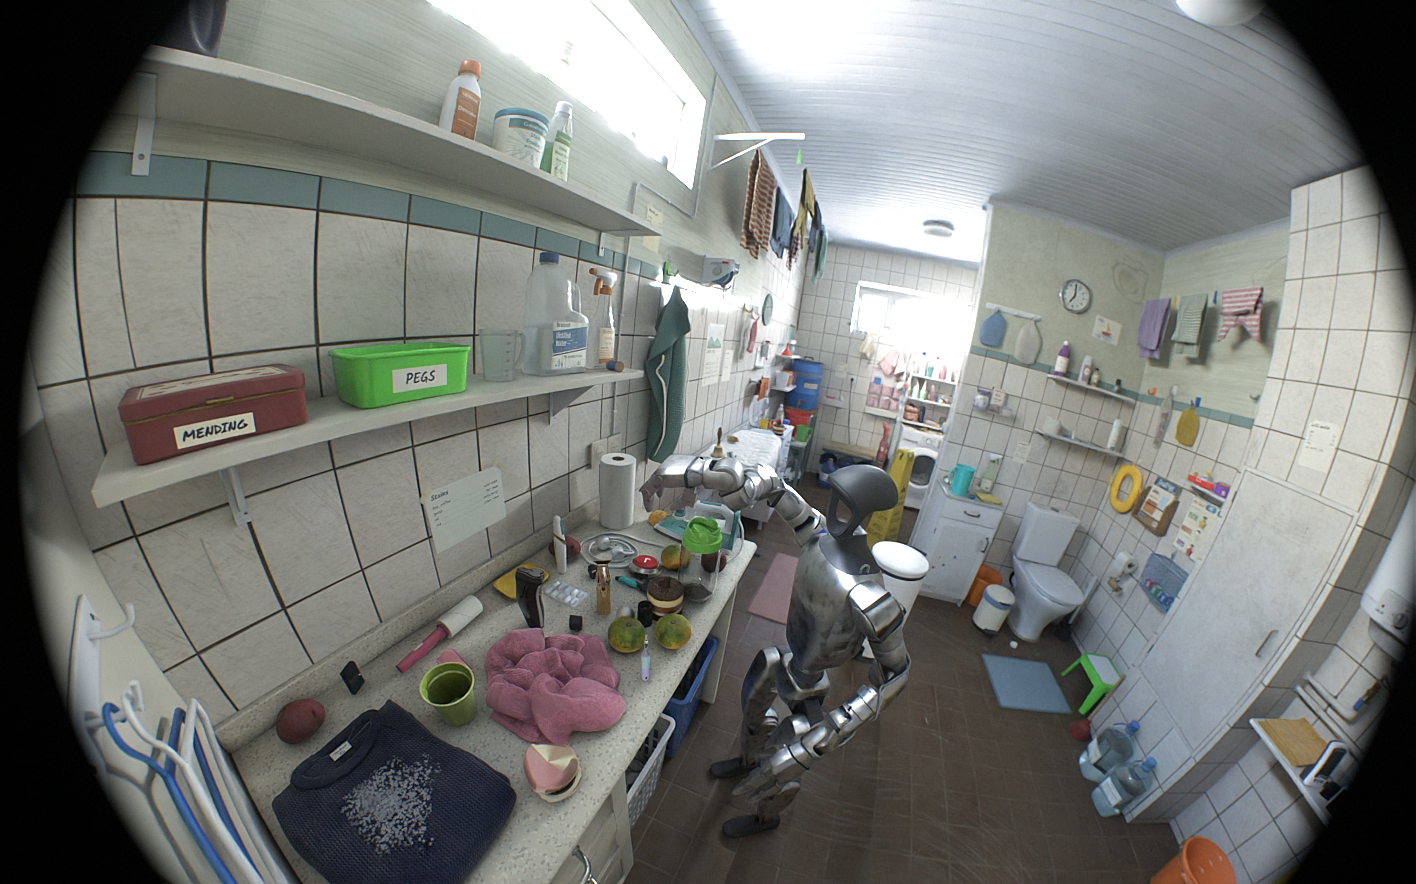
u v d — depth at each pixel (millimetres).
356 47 260
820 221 2132
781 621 2075
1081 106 807
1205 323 1197
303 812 229
